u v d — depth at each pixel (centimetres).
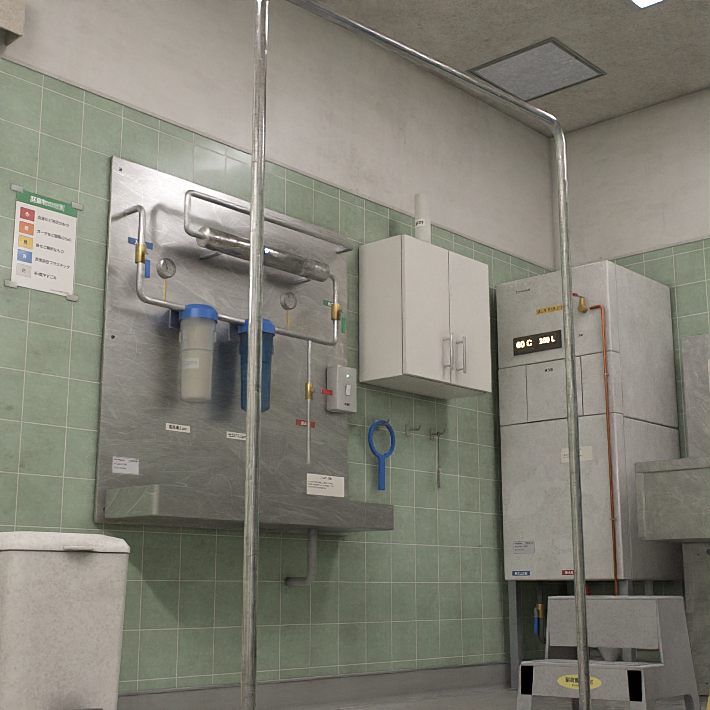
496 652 472.9
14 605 251.0
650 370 482.9
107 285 346.0
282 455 392.3
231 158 396.7
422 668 434.3
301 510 359.3
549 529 466.3
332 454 411.7
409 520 442.1
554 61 486.6
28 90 336.3
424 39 467.6
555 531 464.1
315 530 381.9
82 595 263.7
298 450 398.7
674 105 524.0
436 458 461.0
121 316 348.3
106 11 363.4
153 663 340.5
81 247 342.6
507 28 458.6
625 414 460.2
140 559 342.4
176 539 353.9
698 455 475.0
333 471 410.8
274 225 406.0
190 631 352.8
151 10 378.2
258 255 193.3
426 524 449.8
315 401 409.0
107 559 270.1
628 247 528.9
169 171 373.9
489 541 480.6
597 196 545.2
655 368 486.7
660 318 497.5
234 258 388.5
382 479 427.7
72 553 263.0
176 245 369.4
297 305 409.1
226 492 336.5
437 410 466.2
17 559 252.8
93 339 341.1
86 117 351.2
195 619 355.0
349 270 436.5
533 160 554.9
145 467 346.9
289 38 429.6
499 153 531.9
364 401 432.0
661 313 498.9
